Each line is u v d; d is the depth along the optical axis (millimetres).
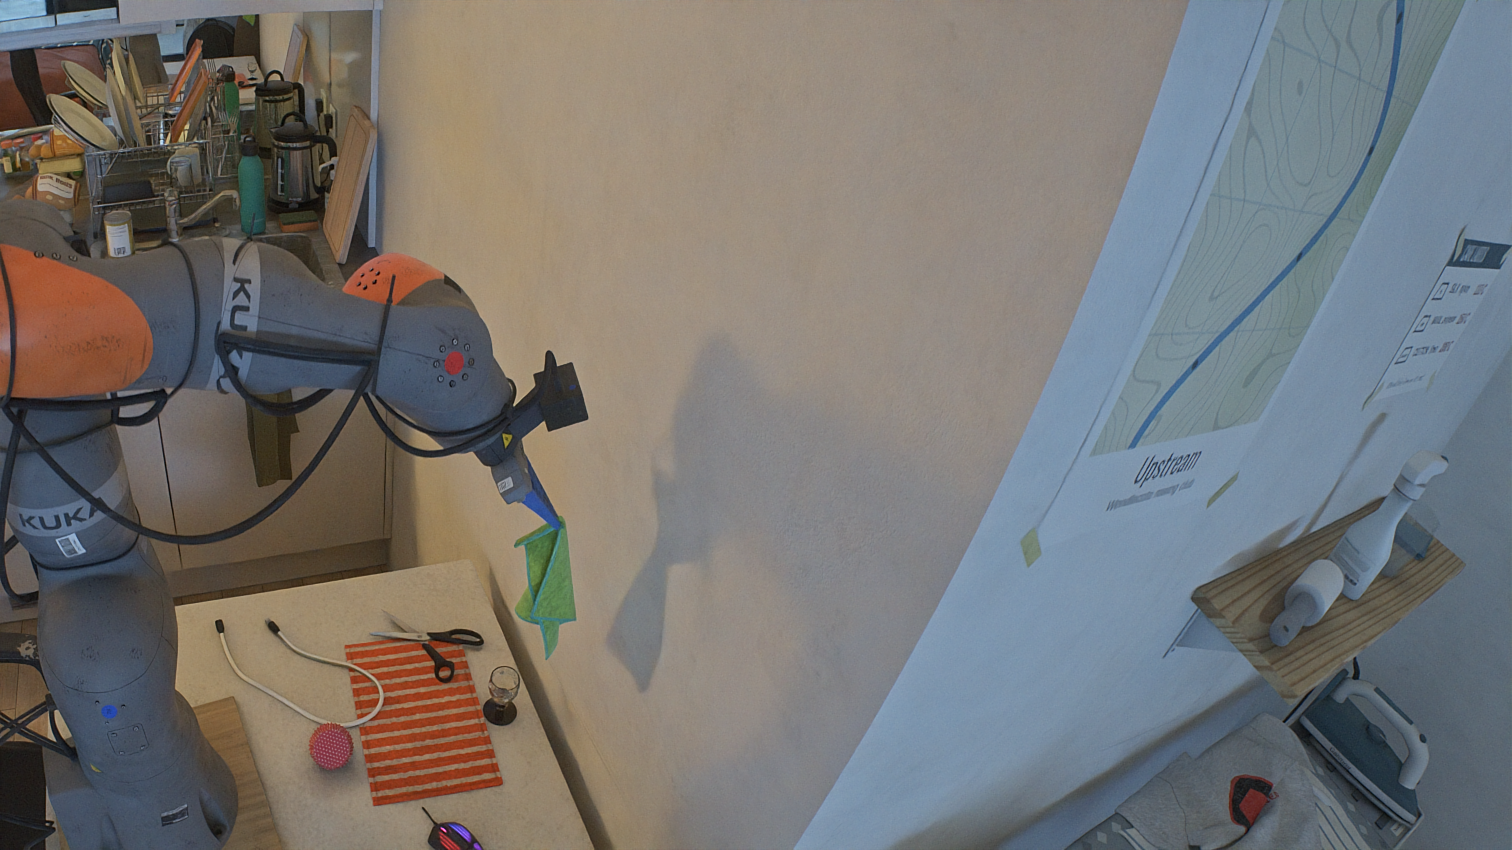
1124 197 392
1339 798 1042
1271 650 721
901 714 678
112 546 883
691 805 990
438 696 1414
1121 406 511
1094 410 503
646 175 920
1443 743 1002
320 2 1863
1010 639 669
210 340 741
